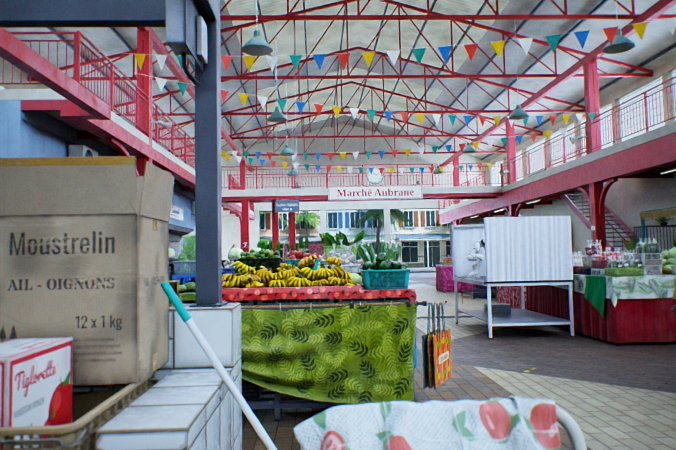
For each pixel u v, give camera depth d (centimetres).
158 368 169.4
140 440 118.9
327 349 414.1
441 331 450.3
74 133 1193.3
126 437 118.8
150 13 198.8
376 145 3772.9
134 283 151.3
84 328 150.1
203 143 195.6
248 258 473.6
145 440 119.0
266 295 415.5
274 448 162.9
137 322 150.7
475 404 108.9
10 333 149.2
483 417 107.0
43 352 131.3
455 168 3331.5
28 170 150.6
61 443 110.2
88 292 150.7
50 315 149.9
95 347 149.9
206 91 196.8
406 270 422.1
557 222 795.1
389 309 416.4
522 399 110.0
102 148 1349.3
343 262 504.9
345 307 415.1
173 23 172.3
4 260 150.4
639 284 709.4
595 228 1660.0
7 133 971.9
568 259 791.4
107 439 118.7
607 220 2157.8
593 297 750.2
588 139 1692.8
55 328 149.8
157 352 168.7
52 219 151.6
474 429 105.8
